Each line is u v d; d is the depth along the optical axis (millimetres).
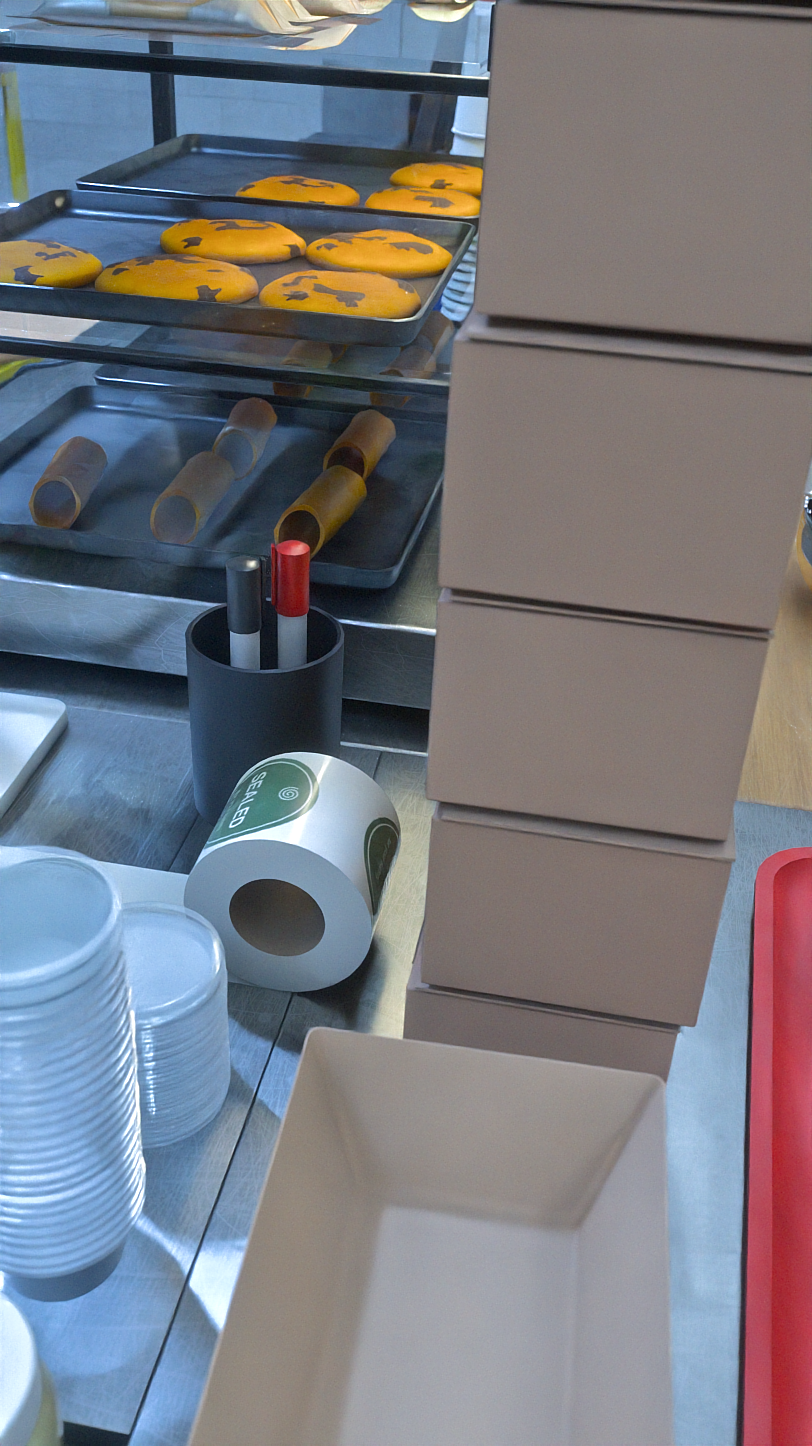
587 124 330
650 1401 322
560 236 345
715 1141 532
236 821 570
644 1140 393
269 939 590
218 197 966
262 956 585
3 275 762
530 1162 410
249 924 590
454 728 427
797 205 331
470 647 411
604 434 365
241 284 773
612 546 381
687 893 442
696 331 351
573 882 448
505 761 431
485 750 430
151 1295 462
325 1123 405
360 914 561
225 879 565
